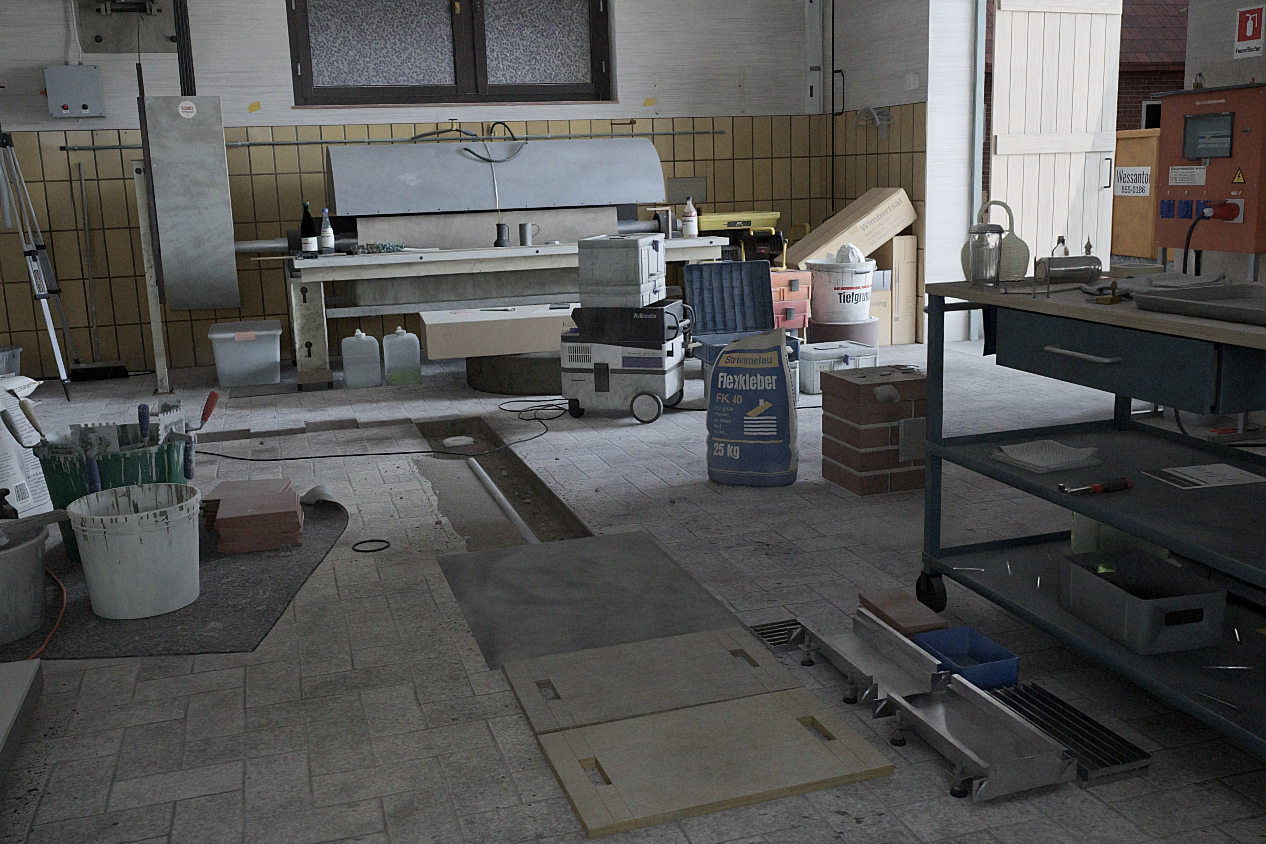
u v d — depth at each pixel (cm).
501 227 668.5
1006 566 294.4
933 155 720.5
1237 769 220.4
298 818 214.5
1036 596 273.6
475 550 363.8
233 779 229.3
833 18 798.1
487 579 336.2
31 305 716.6
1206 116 466.3
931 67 709.6
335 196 659.1
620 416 554.9
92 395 659.2
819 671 269.0
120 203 721.1
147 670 282.3
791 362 566.6
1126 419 307.9
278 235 751.9
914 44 721.7
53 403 638.7
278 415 584.9
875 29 764.5
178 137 633.5
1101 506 242.6
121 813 218.2
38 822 216.1
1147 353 216.8
